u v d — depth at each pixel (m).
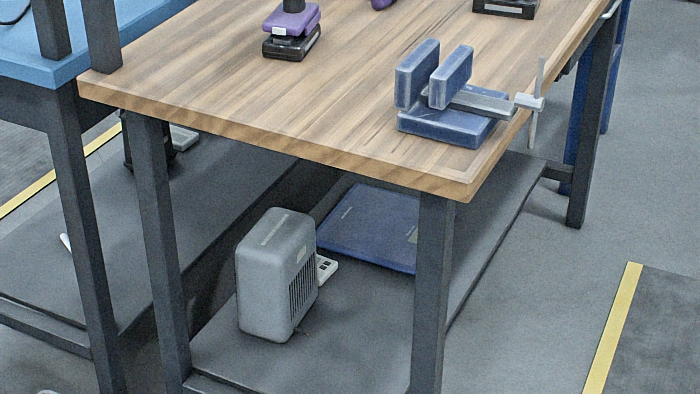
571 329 2.390
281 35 1.630
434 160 1.368
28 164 3.018
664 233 2.722
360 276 2.250
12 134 3.172
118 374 2.126
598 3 1.840
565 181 2.680
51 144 1.783
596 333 2.378
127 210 2.474
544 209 2.821
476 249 2.336
